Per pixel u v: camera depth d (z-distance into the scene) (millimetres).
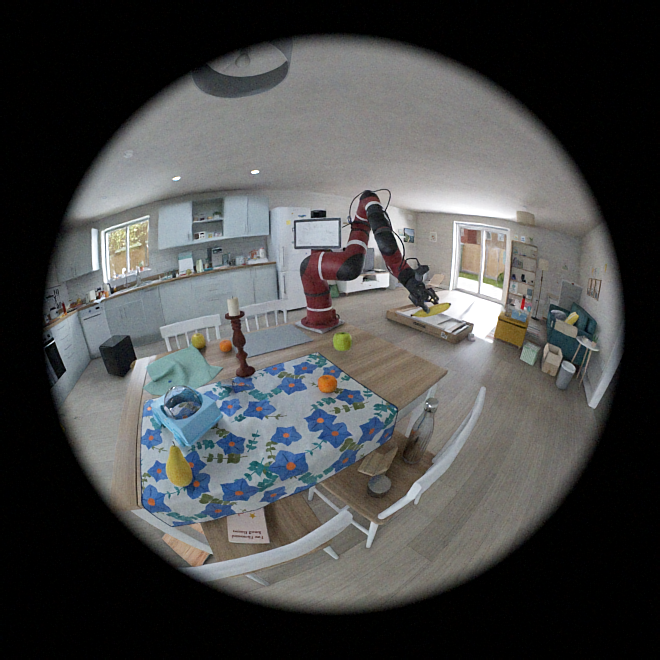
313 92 770
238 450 441
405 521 716
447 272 5870
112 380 1527
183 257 2776
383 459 691
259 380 736
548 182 1047
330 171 2702
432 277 5991
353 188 3755
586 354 1308
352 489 598
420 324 3068
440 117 890
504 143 866
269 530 415
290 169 2511
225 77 357
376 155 1989
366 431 537
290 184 3337
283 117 1089
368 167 2461
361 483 622
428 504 792
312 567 477
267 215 3418
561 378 1341
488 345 2553
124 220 2008
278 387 704
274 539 384
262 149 1691
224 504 327
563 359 1870
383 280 5427
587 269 1749
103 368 1684
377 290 5563
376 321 3454
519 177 1347
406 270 898
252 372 767
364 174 2805
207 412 468
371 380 747
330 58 427
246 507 364
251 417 561
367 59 422
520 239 3654
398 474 644
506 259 4297
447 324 3026
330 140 1626
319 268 986
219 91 390
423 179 2665
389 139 1508
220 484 331
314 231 1048
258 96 724
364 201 1017
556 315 2301
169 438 417
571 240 2309
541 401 1302
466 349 2488
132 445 335
